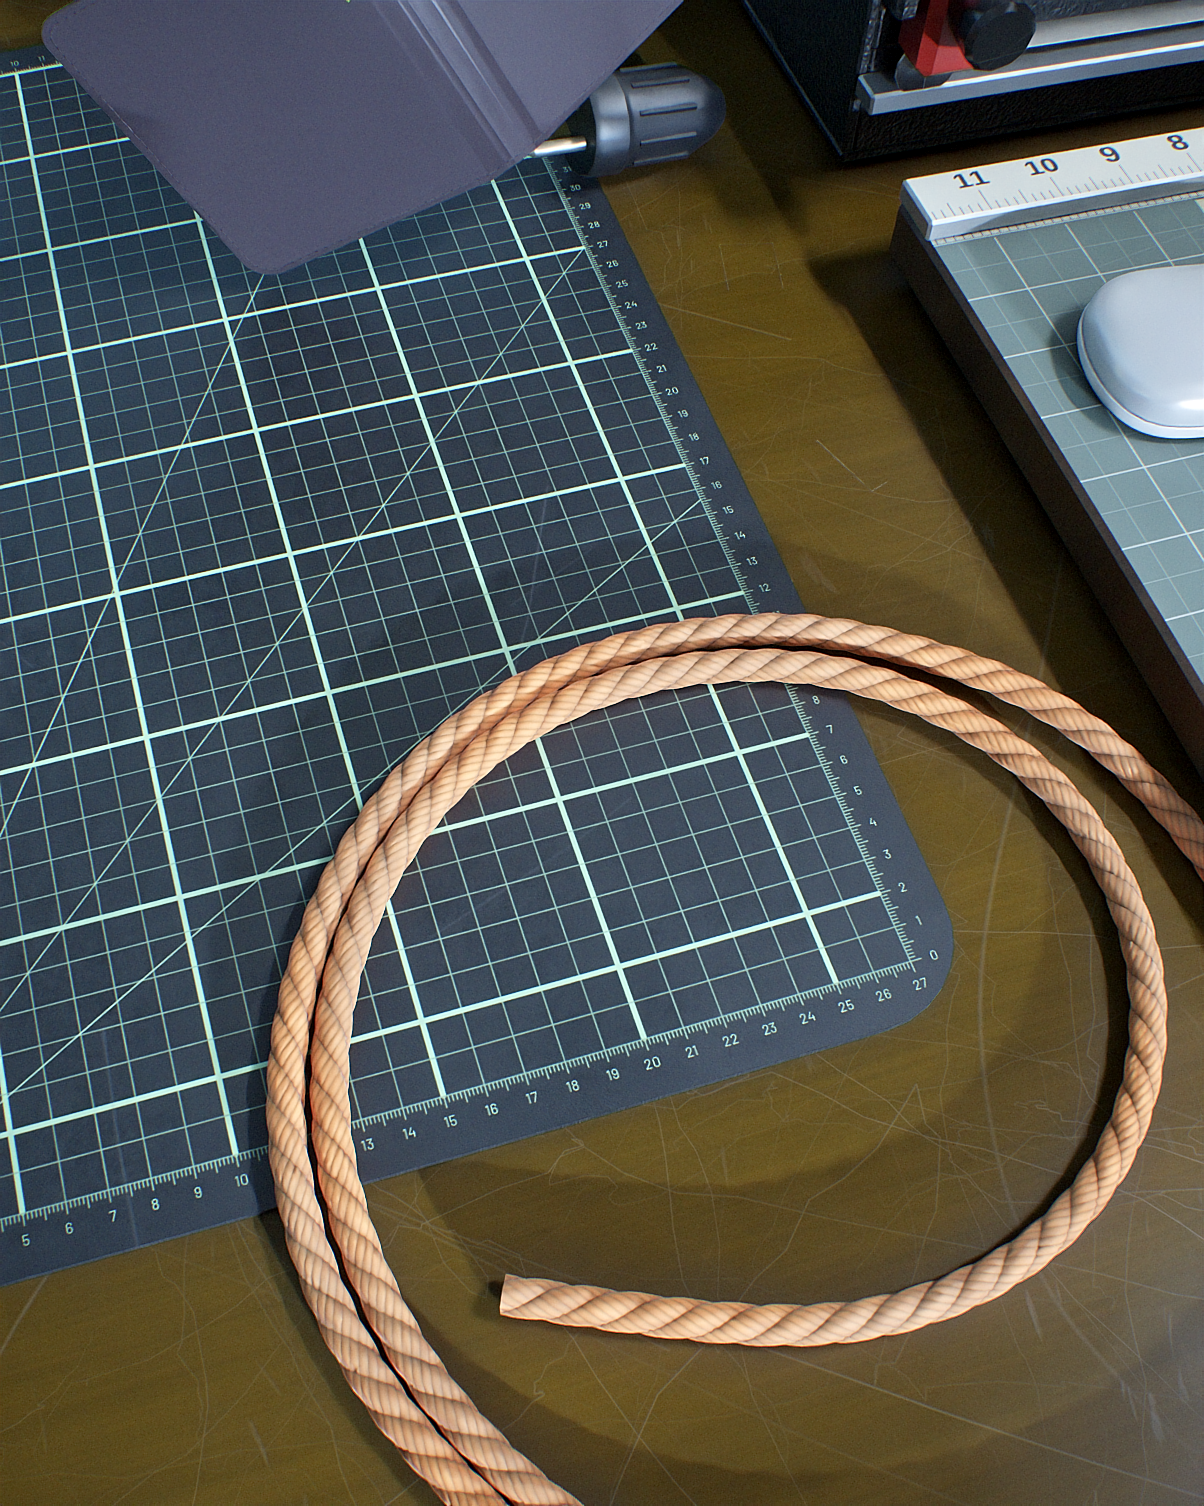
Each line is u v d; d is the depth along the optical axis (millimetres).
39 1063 384
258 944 402
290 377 501
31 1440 342
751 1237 370
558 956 403
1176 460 456
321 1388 350
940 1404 351
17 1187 369
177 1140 376
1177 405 448
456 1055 388
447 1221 370
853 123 541
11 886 408
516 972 400
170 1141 375
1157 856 424
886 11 506
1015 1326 360
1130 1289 365
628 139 531
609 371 506
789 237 544
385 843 409
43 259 527
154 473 480
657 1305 352
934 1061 393
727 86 585
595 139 528
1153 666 434
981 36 470
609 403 499
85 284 521
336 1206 361
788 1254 368
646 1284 364
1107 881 411
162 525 470
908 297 530
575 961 402
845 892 414
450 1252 366
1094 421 463
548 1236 369
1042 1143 383
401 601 458
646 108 531
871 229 547
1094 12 531
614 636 443
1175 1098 389
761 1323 351
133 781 425
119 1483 338
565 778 429
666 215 548
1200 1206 375
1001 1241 370
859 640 446
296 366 504
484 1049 389
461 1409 340
